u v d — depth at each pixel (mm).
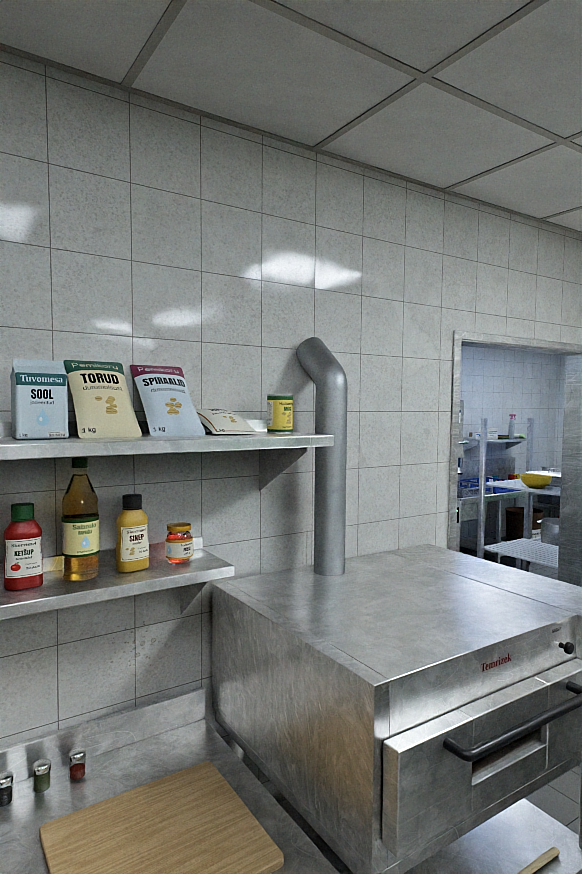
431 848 1153
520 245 2383
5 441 1156
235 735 1523
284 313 1754
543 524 3749
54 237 1377
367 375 1957
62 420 1237
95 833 1184
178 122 1533
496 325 2328
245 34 1234
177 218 1546
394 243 1991
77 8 1163
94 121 1414
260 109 1539
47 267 1372
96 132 1418
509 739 1104
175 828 1197
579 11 1163
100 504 1474
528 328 2448
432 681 1128
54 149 1367
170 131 1522
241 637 1480
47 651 1423
